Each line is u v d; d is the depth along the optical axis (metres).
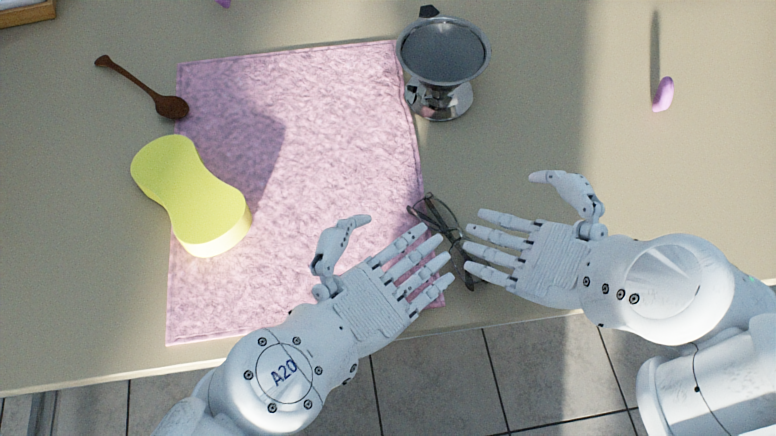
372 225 0.698
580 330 1.463
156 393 1.380
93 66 0.829
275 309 0.645
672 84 0.749
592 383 1.398
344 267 0.671
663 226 0.704
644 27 0.874
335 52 0.840
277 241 0.687
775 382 0.304
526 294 0.524
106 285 0.662
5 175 0.736
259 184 0.727
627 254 0.408
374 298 0.523
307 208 0.710
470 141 0.766
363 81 0.813
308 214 0.706
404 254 0.679
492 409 1.367
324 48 0.844
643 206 0.718
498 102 0.800
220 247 0.667
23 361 0.618
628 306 0.387
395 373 1.407
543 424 1.351
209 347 0.627
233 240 0.674
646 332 0.372
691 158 0.755
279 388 0.383
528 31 0.869
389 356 1.427
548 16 0.885
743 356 0.328
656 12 0.891
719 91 0.812
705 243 0.366
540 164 0.749
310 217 0.703
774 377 0.305
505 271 0.674
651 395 0.355
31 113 0.786
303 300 0.650
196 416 0.353
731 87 0.816
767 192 0.730
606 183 0.735
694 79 0.823
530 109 0.794
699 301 0.349
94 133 0.770
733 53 0.849
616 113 0.791
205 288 0.657
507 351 1.436
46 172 0.738
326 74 0.819
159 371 0.623
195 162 0.699
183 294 0.653
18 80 0.815
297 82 0.811
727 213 0.714
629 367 1.418
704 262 0.356
